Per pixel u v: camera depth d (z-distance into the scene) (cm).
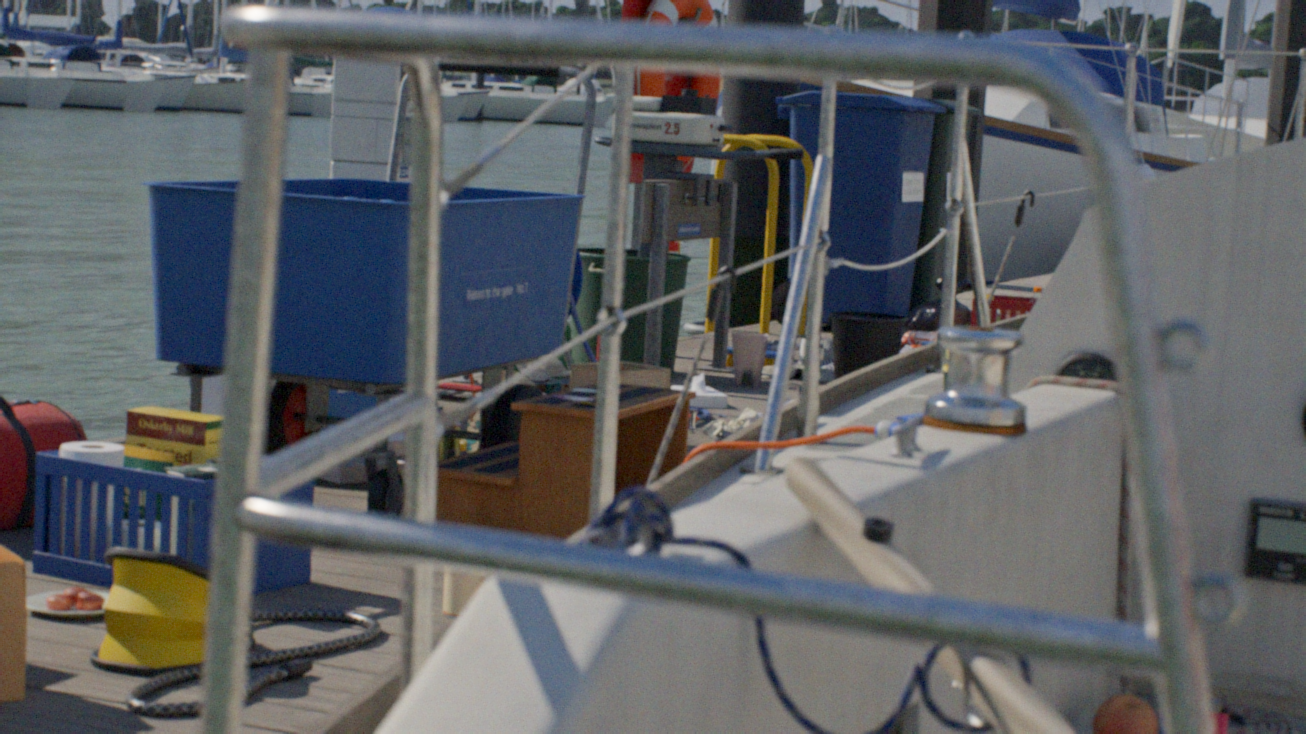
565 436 466.1
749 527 202.3
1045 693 286.3
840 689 214.7
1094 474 306.5
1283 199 318.8
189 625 367.4
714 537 196.6
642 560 127.2
